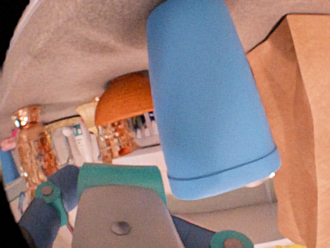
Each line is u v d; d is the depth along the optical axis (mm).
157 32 75
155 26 75
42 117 191
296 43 131
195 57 76
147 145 368
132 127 367
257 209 701
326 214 169
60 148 720
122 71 182
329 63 140
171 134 78
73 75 118
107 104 172
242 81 84
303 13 134
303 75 136
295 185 253
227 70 80
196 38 75
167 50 74
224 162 81
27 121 105
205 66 77
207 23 76
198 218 710
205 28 76
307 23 132
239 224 629
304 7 120
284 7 119
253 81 91
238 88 82
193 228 53
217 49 78
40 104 130
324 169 152
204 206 749
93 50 96
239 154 83
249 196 734
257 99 90
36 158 108
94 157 716
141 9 76
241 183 83
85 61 106
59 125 349
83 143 506
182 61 75
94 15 59
